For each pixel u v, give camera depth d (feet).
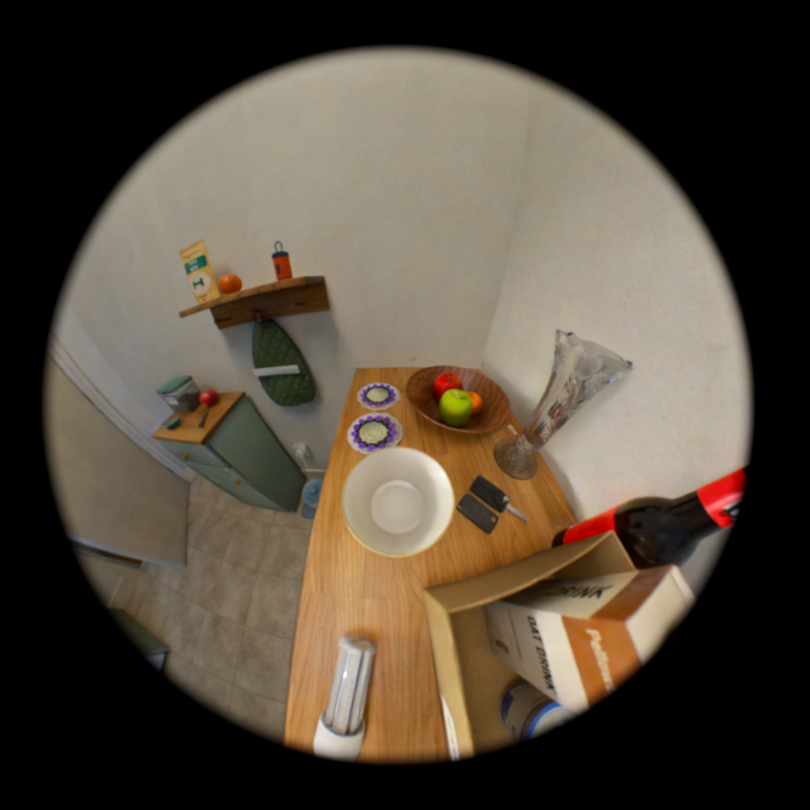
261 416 2.451
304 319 1.548
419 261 1.260
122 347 1.224
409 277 1.353
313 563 0.586
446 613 0.248
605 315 0.529
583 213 0.447
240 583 1.875
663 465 0.301
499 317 1.488
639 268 0.313
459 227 1.055
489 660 0.288
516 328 1.264
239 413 1.934
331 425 2.627
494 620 0.351
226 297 0.949
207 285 0.970
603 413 0.595
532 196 0.701
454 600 0.307
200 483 3.232
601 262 0.469
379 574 0.576
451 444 1.133
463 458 1.045
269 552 2.438
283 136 0.481
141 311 1.038
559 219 0.596
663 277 0.237
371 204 0.936
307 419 2.522
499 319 1.493
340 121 0.476
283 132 0.459
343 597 0.494
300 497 3.403
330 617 0.428
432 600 0.363
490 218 0.978
